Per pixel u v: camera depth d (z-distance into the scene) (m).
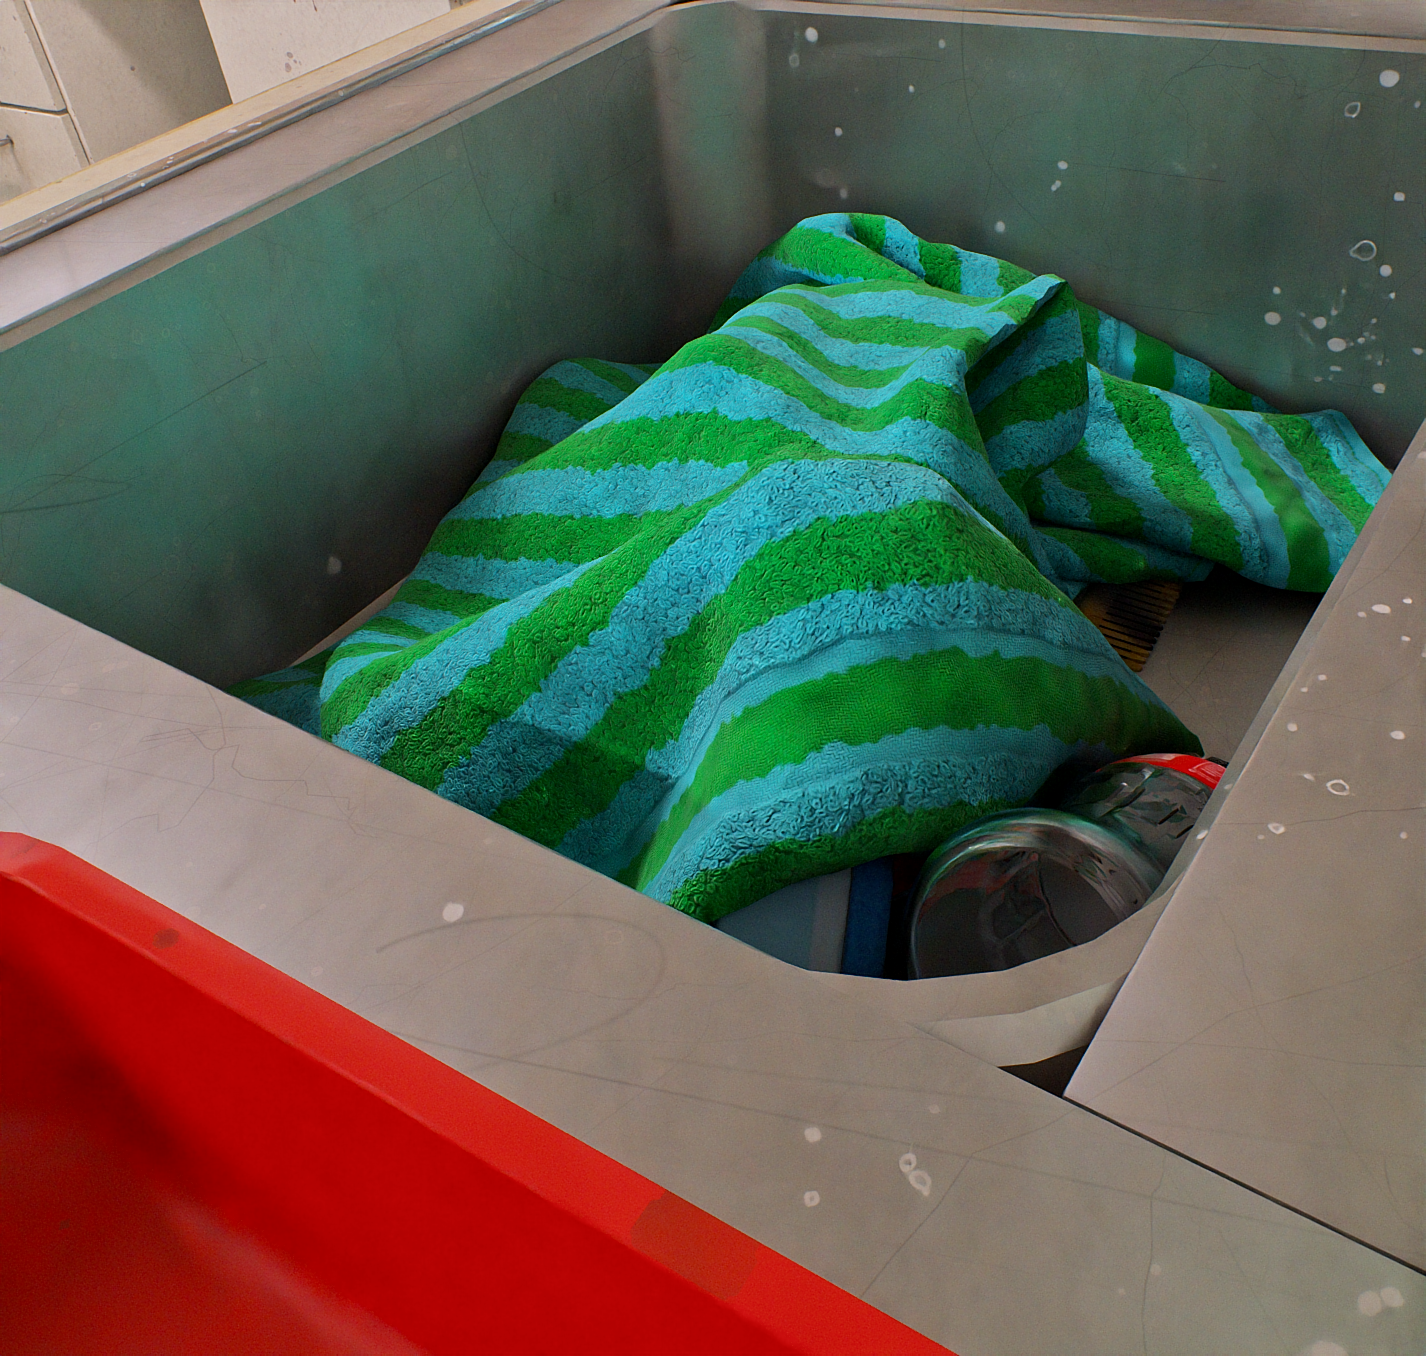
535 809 0.330
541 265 0.548
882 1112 0.164
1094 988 0.176
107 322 0.404
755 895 0.274
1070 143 0.515
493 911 0.195
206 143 0.476
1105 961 0.178
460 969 0.188
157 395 0.425
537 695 0.325
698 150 0.597
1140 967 0.175
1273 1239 0.147
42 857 0.146
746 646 0.286
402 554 0.533
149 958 0.134
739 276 0.637
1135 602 0.468
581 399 0.532
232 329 0.439
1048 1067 0.174
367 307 0.482
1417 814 0.189
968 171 0.547
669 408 0.426
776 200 0.609
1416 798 0.192
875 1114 0.164
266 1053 0.128
